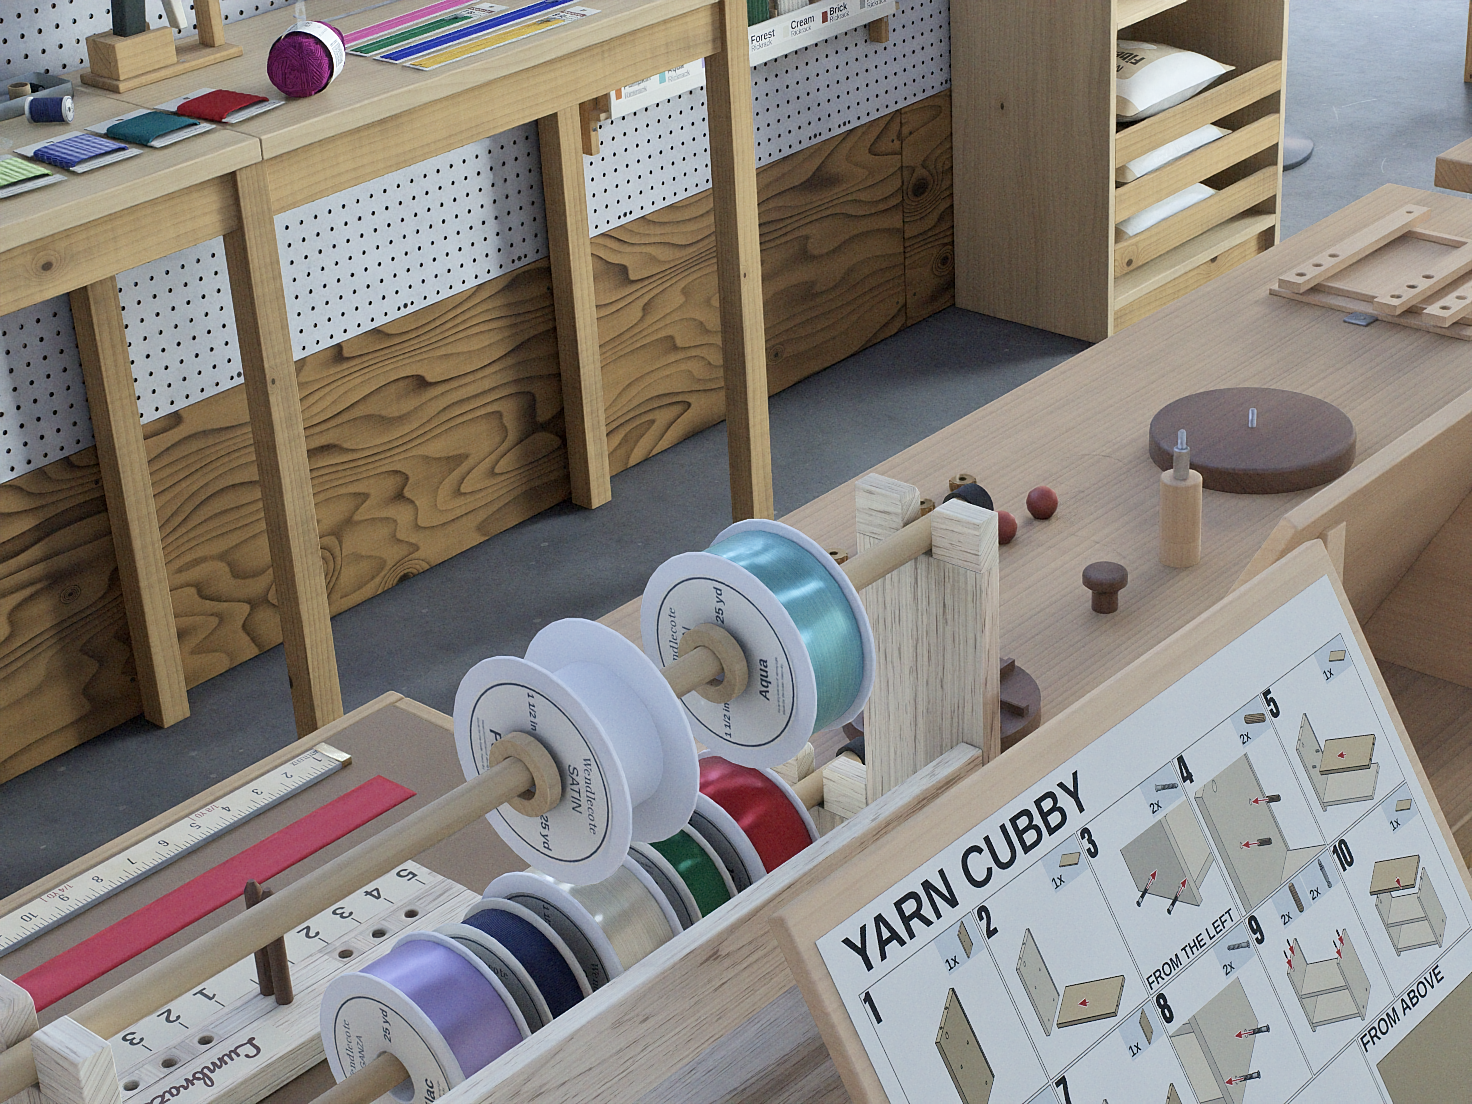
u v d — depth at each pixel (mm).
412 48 3284
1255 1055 1291
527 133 3912
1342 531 1496
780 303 4464
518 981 1273
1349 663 1402
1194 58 4732
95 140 2983
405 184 3759
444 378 3919
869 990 1147
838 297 4579
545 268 4017
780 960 1269
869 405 4464
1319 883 1348
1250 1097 1282
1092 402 2322
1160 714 1301
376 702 1837
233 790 1743
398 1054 1254
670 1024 1216
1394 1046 1357
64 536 3475
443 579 3976
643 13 3416
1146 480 2177
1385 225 2604
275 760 1774
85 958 1580
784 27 4189
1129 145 4514
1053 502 2116
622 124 4059
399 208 3762
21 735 3509
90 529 3504
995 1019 1189
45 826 3414
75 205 2841
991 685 1346
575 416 4103
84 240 2902
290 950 1536
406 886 1589
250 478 3688
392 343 3822
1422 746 1787
